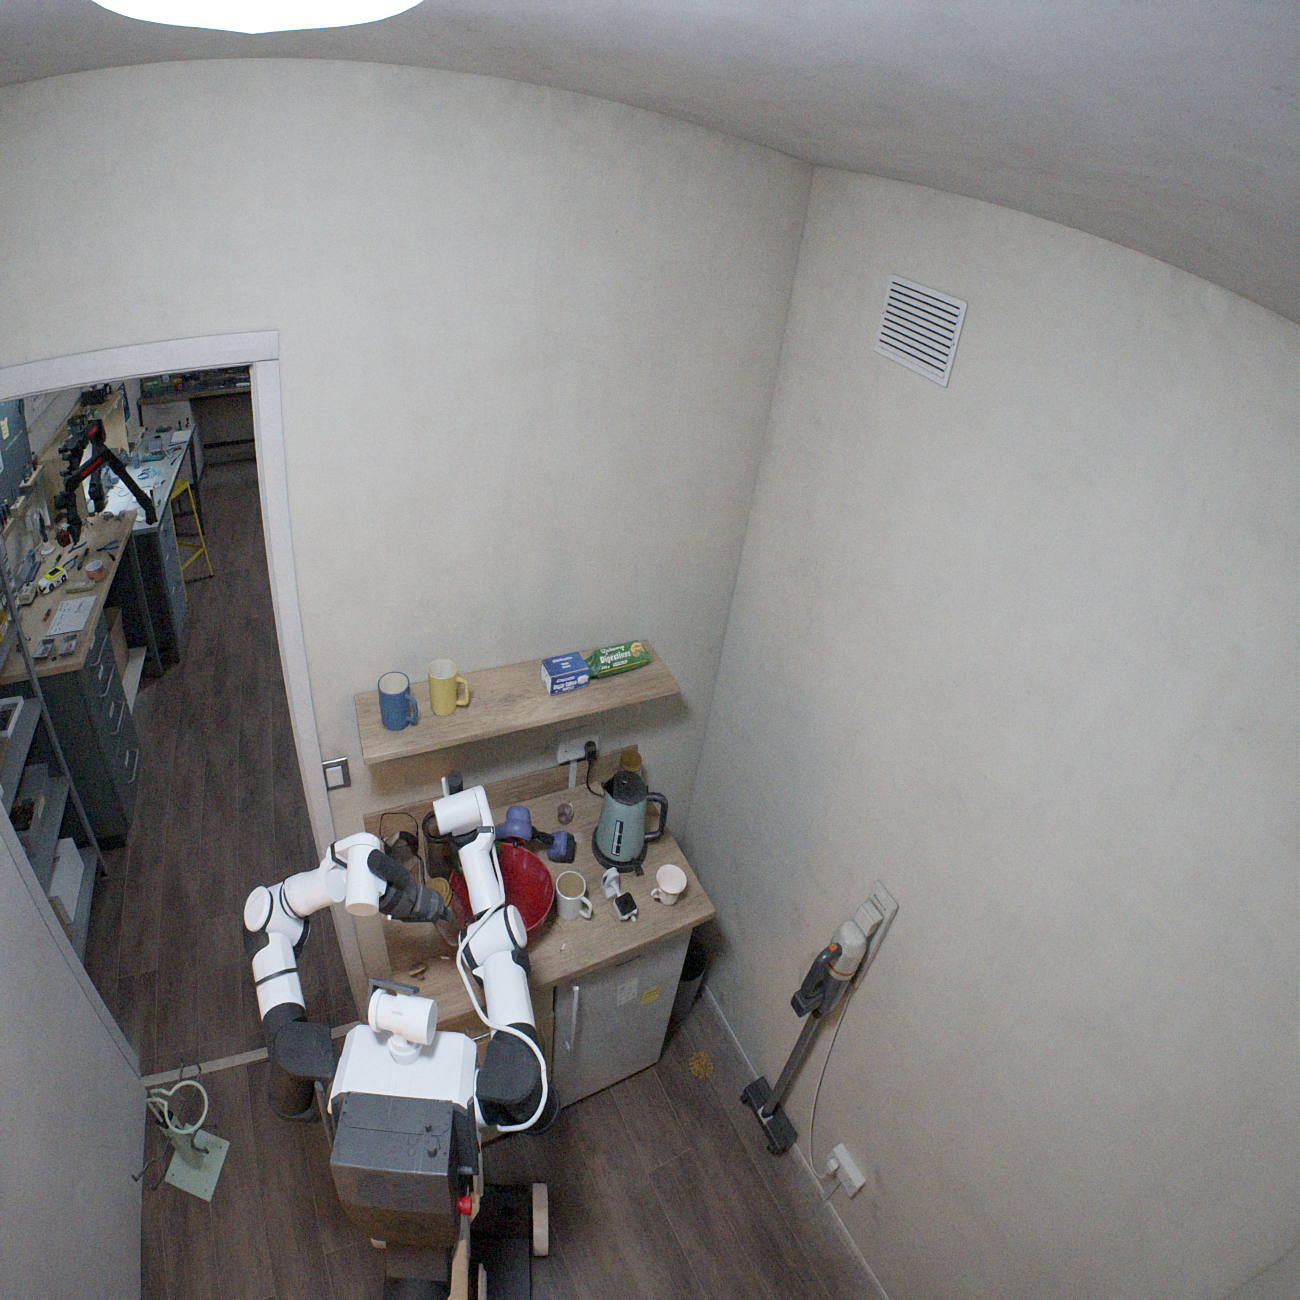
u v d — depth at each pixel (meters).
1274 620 0.792
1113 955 1.091
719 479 1.890
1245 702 0.846
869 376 1.516
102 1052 1.443
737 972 2.378
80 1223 1.051
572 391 1.525
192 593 3.889
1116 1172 1.063
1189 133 0.353
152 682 3.185
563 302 1.409
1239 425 0.805
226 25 0.219
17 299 0.768
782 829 2.041
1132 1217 1.018
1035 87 0.435
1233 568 0.847
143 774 2.708
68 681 1.949
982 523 1.295
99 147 0.755
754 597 2.039
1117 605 1.048
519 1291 1.536
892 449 1.487
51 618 2.059
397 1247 0.984
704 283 1.569
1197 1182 0.895
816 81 0.693
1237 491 0.825
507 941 1.221
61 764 1.972
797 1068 2.094
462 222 1.209
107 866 2.277
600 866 1.919
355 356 1.218
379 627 1.528
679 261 1.506
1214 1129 0.876
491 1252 1.602
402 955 1.550
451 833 1.396
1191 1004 0.939
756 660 2.067
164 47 0.657
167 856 2.433
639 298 1.500
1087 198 0.732
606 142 1.277
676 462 1.783
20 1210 0.820
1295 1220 0.698
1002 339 1.185
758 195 1.522
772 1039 2.214
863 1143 1.813
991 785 1.341
